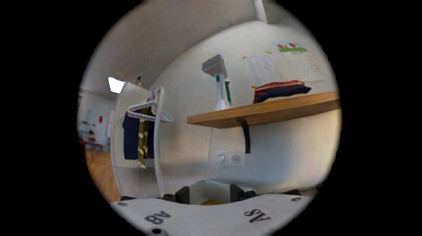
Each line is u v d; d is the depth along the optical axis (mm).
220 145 410
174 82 878
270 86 142
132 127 428
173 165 599
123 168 443
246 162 315
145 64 1074
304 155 152
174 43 833
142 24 300
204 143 467
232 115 154
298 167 154
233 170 338
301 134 188
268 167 249
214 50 608
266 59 329
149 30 454
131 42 476
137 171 597
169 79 1018
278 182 191
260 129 315
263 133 304
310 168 103
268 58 321
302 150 166
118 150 466
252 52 390
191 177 467
